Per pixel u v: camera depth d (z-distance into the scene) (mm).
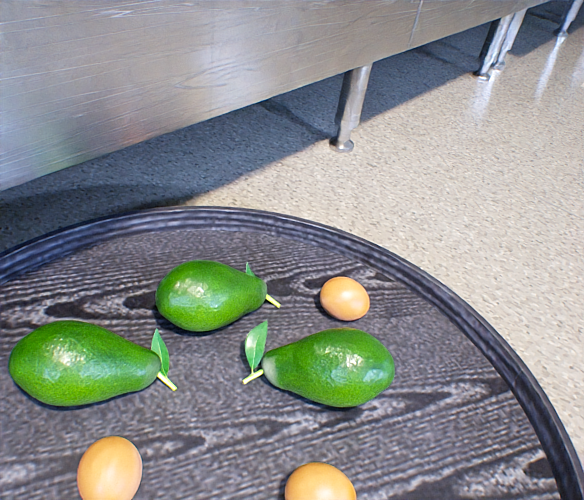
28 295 538
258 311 564
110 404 458
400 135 945
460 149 935
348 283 551
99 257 593
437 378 528
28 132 371
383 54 689
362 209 752
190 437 445
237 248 637
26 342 416
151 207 689
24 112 362
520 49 1435
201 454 435
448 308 588
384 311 590
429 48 1336
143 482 411
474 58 1325
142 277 579
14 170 378
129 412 455
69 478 406
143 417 453
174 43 427
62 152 400
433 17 742
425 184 828
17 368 410
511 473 460
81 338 422
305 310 575
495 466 463
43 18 339
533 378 505
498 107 1105
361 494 428
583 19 1792
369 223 729
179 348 513
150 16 398
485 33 1506
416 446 468
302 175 799
